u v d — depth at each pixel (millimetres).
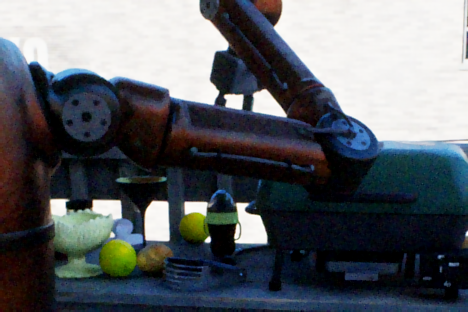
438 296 1662
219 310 1699
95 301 1685
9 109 1004
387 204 1620
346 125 1301
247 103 1610
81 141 1116
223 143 1192
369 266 1672
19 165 1017
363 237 1657
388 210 1622
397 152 1635
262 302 1643
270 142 1225
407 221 1629
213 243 1974
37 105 1059
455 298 1648
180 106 1173
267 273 1837
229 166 1218
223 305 1654
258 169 1237
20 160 1019
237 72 1507
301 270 1864
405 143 1759
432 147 1679
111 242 1779
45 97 1084
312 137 1266
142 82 1156
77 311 1736
